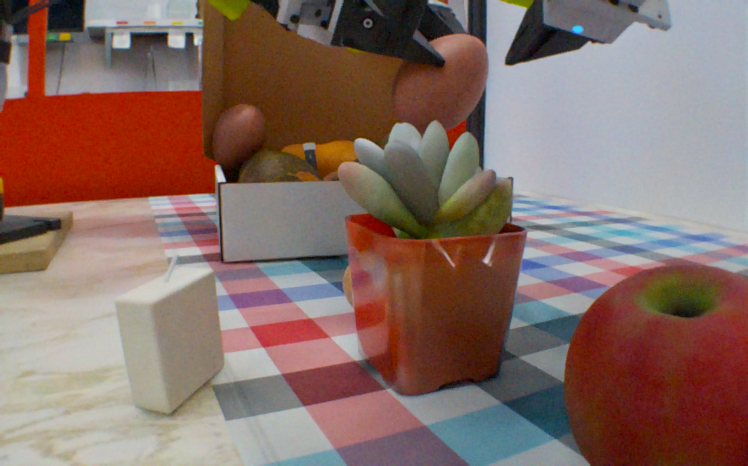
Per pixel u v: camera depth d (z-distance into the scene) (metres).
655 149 0.698
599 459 0.122
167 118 0.877
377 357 0.214
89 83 2.436
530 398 0.198
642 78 0.702
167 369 0.180
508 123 0.990
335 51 0.611
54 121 0.786
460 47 0.331
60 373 0.206
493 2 0.986
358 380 0.215
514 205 0.756
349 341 0.256
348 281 0.278
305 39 0.595
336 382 0.212
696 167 0.639
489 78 1.027
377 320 0.207
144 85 2.533
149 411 0.183
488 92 1.035
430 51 0.321
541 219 0.634
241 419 0.181
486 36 1.017
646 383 0.109
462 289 0.194
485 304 0.201
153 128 0.869
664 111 0.676
